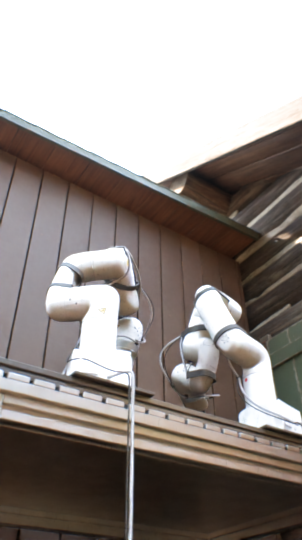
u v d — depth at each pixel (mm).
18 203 2174
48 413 861
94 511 1453
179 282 2523
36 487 1257
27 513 1409
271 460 1103
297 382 2174
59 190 2371
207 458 1004
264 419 1201
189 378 1477
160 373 2122
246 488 1294
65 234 2238
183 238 2749
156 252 2546
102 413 908
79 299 1138
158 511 1465
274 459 1110
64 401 877
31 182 2291
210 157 2808
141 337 1469
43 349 1851
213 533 1690
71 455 1077
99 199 2508
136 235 2525
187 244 2741
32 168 2345
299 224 2673
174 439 982
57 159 2378
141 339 1480
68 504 1388
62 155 2361
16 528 1470
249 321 2722
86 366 964
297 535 2004
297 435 1182
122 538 1542
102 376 968
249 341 1320
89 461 1109
